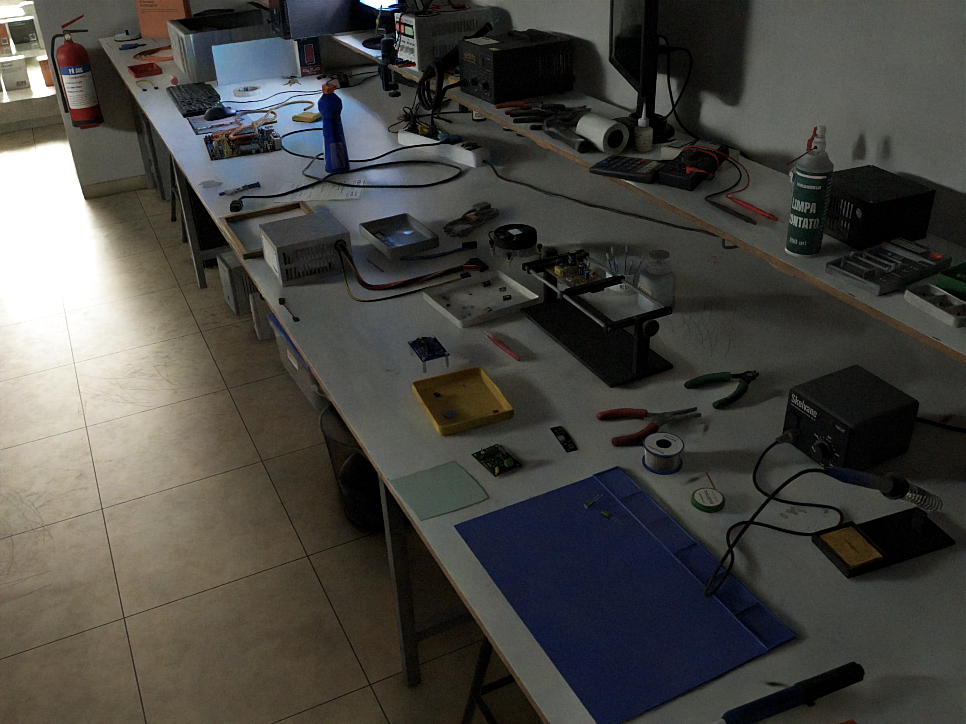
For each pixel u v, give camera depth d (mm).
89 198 4626
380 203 2164
